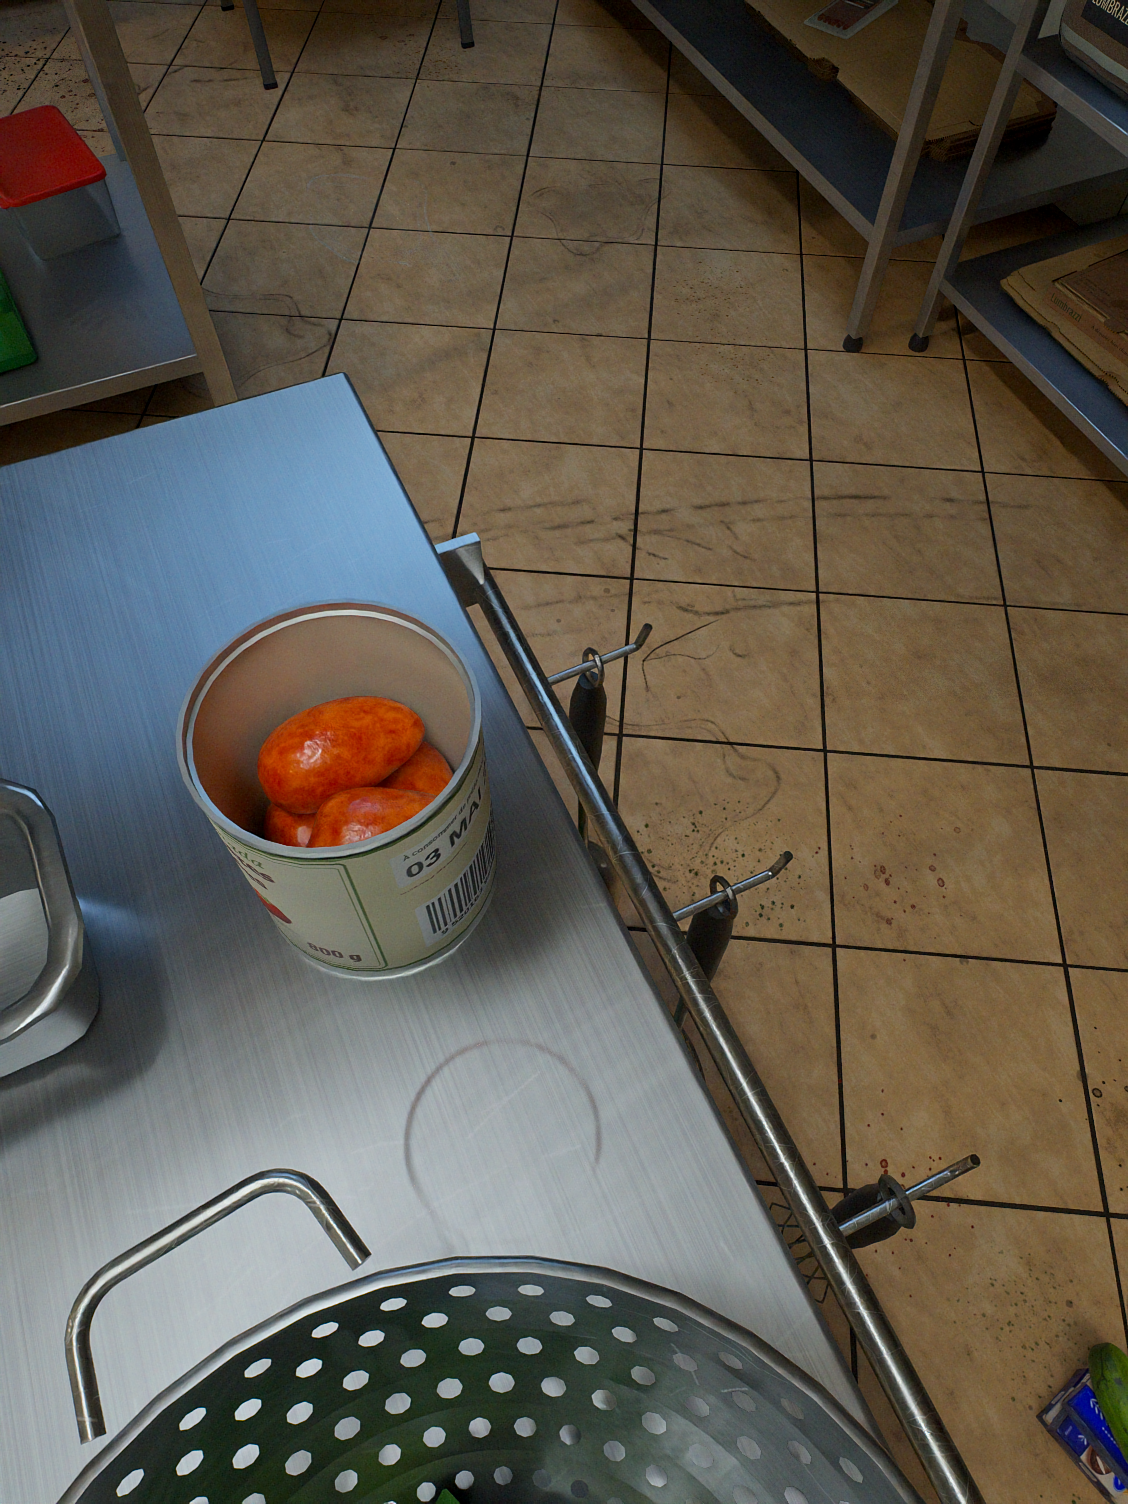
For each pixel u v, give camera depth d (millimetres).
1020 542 1747
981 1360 1129
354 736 383
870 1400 1109
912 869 1432
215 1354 250
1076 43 1488
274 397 597
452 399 1916
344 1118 391
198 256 2131
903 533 1755
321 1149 385
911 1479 1074
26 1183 378
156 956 423
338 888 343
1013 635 1645
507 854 448
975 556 1730
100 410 1893
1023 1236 1194
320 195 2247
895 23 2090
